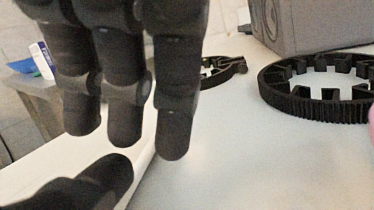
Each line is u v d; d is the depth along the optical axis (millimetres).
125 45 60
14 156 1119
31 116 1115
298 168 83
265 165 89
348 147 87
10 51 1120
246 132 115
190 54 56
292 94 120
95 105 80
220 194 80
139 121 77
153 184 94
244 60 219
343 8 185
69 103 75
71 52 66
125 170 71
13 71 1127
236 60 236
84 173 62
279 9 195
